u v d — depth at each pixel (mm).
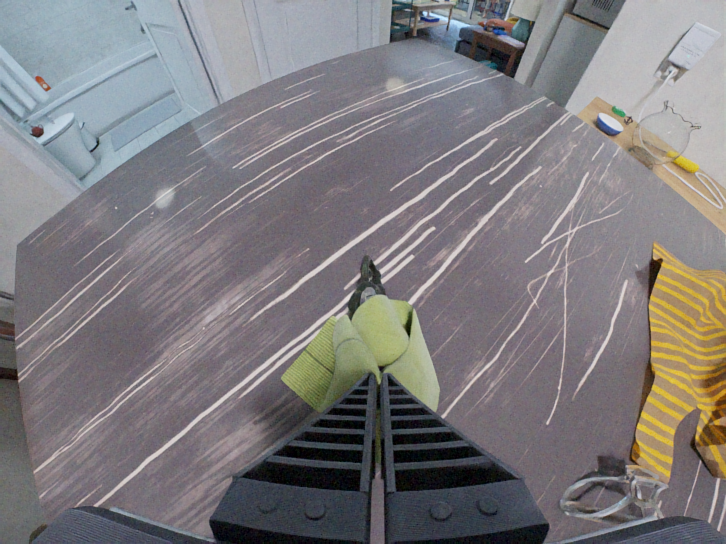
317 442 72
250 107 406
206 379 210
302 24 1094
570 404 200
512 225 291
